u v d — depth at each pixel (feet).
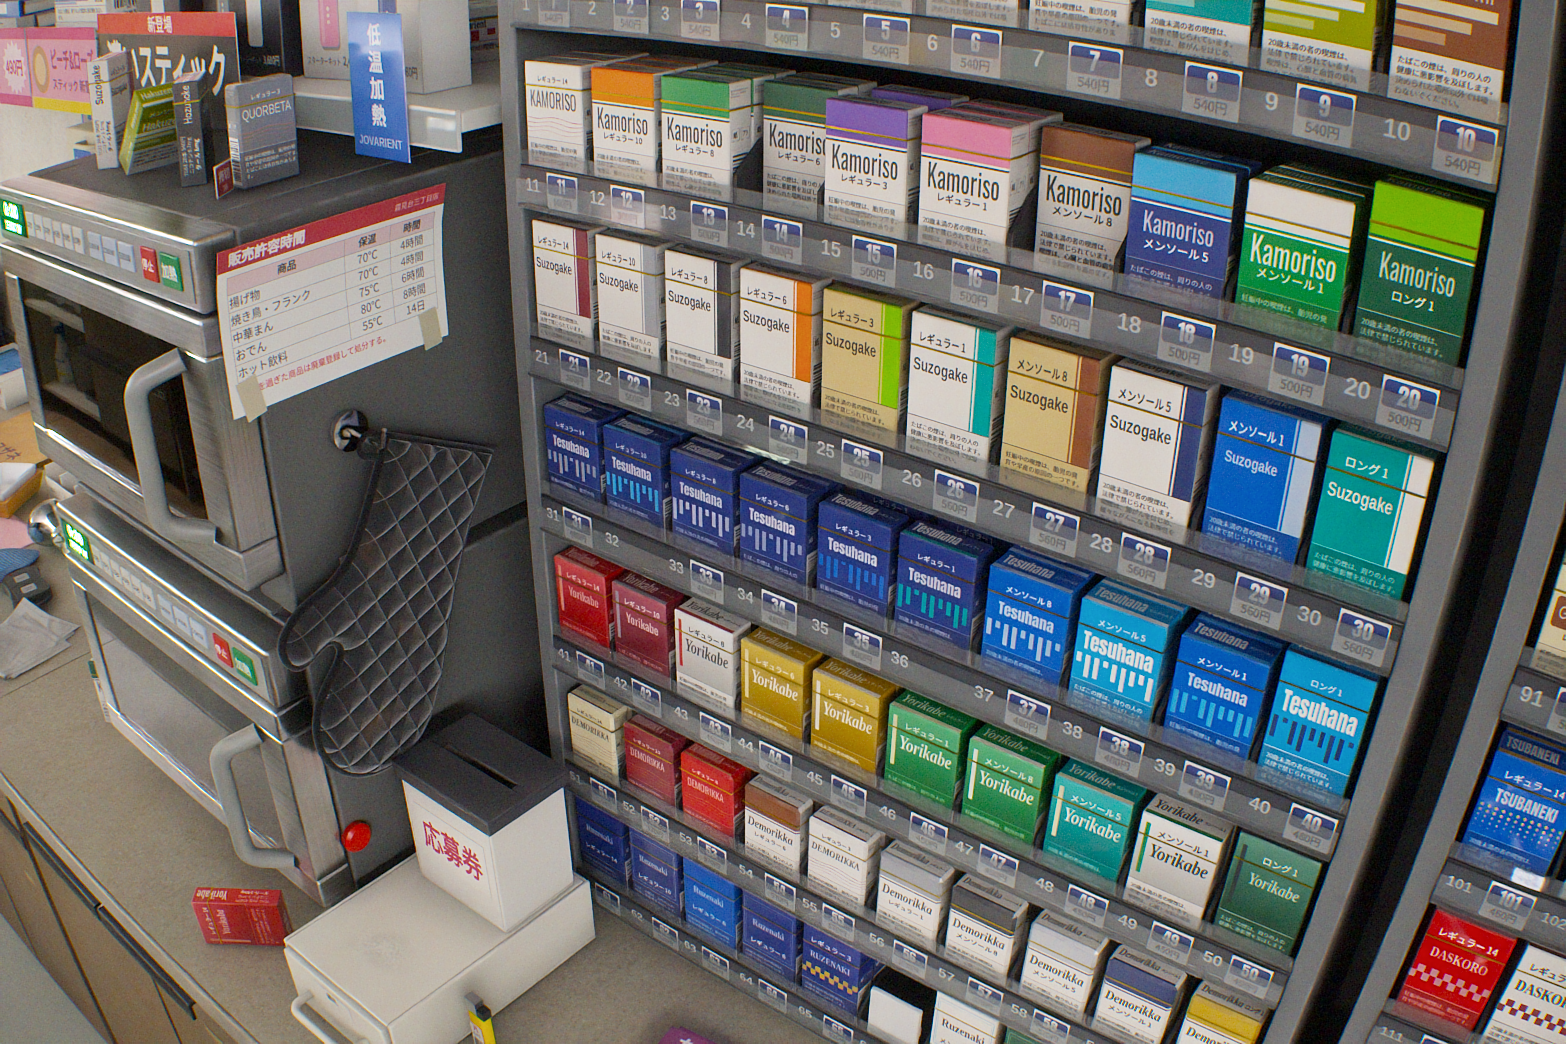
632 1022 3.708
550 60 2.930
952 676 2.826
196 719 3.996
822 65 3.547
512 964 3.695
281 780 3.608
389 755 3.675
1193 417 2.266
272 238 2.965
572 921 3.870
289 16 3.560
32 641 5.325
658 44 3.290
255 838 3.955
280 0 3.515
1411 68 1.784
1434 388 1.945
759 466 3.051
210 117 3.399
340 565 3.384
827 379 2.754
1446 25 1.720
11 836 5.465
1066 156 2.305
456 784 3.581
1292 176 2.069
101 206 3.194
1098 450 2.461
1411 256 1.904
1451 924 2.265
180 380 3.180
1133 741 2.581
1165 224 2.160
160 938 3.883
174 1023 4.669
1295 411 2.169
